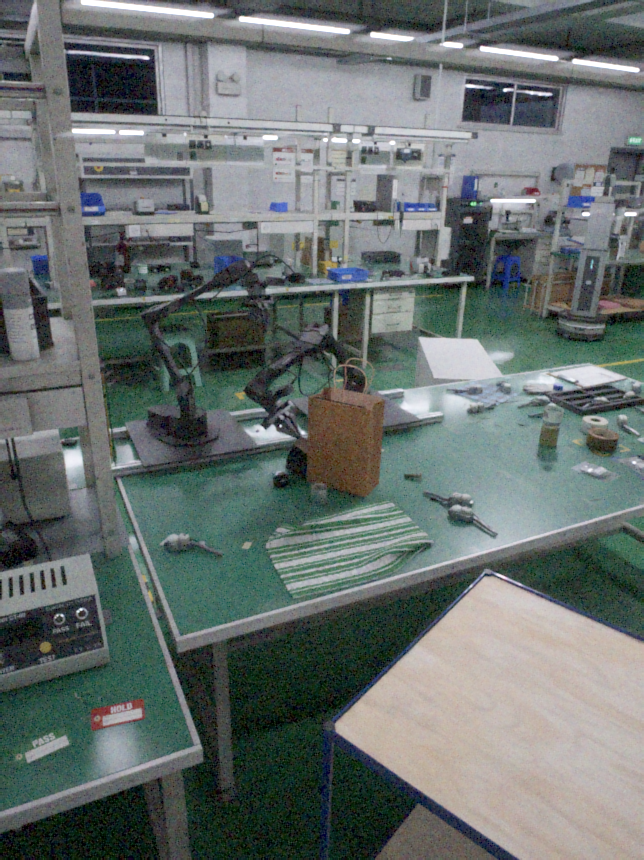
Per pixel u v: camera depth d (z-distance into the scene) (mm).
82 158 6698
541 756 1018
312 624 2307
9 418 1299
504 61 1517
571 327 6702
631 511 1829
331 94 8013
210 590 1444
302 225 5230
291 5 7372
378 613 2593
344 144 8333
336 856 1669
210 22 1217
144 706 1131
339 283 5099
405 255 9365
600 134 10084
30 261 6764
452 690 1145
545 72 1577
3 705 1122
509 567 2910
